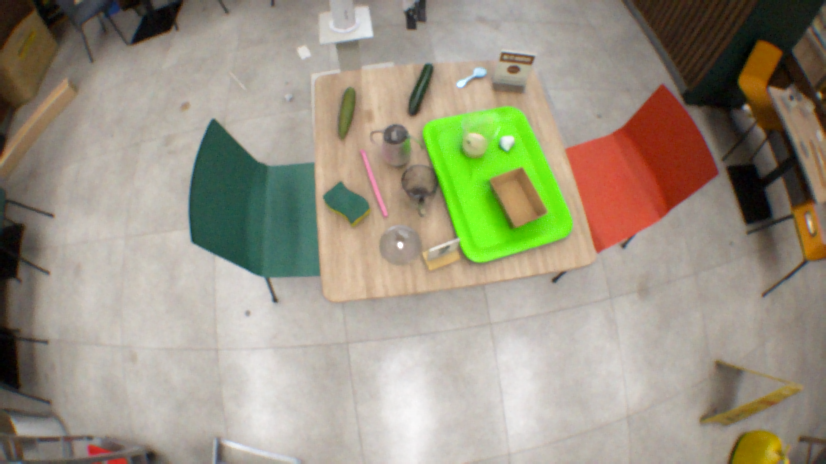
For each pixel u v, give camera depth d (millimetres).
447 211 1002
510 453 1397
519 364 1547
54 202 1798
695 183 1113
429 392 1506
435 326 1610
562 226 972
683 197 1178
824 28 1343
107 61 2256
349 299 917
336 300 915
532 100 1140
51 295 1570
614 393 1479
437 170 1019
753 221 1783
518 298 1654
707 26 1655
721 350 1515
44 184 1850
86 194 1820
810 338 1456
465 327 1609
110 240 1717
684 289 1653
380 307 1638
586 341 1577
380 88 1145
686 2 1779
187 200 1809
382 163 1050
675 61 2096
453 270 946
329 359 1551
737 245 1740
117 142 1953
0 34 1627
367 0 2357
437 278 938
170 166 1883
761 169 1955
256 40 2224
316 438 1419
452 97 1136
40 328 1483
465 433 1437
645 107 1243
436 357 1561
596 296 1653
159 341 1538
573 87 2100
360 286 929
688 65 1969
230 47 2210
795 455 1096
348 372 1533
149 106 2048
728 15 1431
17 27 1812
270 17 2310
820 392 1257
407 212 999
